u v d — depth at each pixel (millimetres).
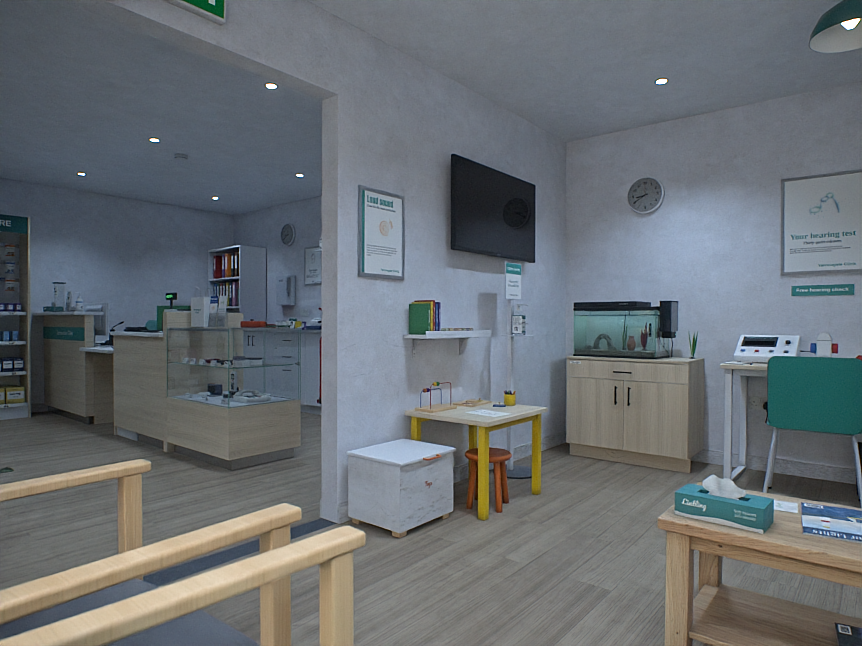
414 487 2611
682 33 2851
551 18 2726
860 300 3385
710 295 3933
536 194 4245
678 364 3654
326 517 2798
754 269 3755
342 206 2756
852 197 3399
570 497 3163
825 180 3487
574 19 2733
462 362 3532
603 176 4426
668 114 3979
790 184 3609
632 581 2125
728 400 3378
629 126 4234
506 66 3250
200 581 670
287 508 939
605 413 3970
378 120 2942
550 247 4423
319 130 4356
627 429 3870
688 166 4020
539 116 4044
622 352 3948
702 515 1514
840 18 1955
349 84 2783
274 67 2444
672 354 4099
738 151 3811
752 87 3497
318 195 6607
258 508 2955
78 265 6319
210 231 7561
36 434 4816
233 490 3268
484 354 3721
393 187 3035
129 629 586
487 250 3573
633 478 3549
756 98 3669
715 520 1491
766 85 3463
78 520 2741
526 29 2833
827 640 1465
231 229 7802
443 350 3383
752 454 3766
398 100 3059
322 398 2812
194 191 6394
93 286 6443
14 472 3594
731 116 3836
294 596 2003
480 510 2800
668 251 4114
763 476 3580
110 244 6581
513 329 3657
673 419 3675
